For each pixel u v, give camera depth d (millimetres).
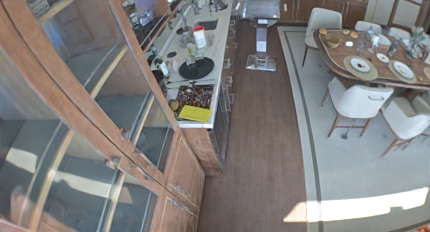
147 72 776
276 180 1769
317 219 1466
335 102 1660
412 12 2535
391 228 1197
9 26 201
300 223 1480
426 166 1403
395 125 1358
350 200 1490
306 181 1703
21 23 228
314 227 1430
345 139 1878
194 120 1184
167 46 1808
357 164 1682
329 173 1699
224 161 1818
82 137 444
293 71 2658
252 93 2504
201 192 1661
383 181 1497
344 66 1531
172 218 1019
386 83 1341
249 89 2557
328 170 1720
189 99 1302
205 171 1808
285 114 2220
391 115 1401
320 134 1979
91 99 473
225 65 1838
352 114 1539
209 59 1531
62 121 380
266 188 1739
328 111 2143
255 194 1722
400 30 1793
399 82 1315
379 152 1692
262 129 2147
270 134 2091
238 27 3712
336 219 1422
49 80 331
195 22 2119
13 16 203
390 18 2925
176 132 1112
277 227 1501
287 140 2010
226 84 1910
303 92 2386
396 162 1567
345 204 1481
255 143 2054
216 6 2148
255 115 2280
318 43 1795
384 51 1611
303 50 2949
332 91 1720
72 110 407
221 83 1605
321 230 1398
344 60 1578
